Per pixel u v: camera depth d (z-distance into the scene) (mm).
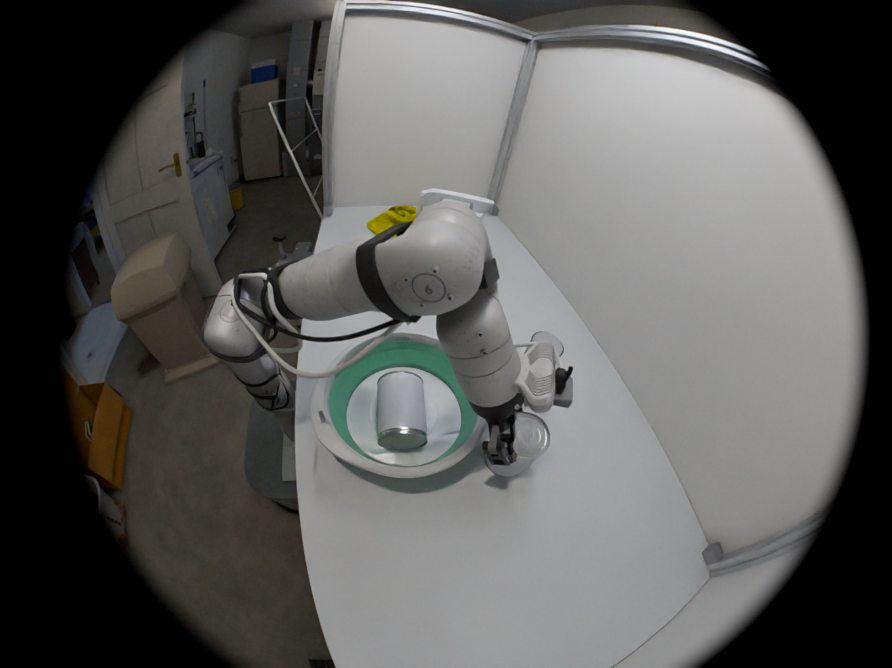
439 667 220
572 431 554
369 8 463
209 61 1142
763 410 319
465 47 691
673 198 467
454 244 179
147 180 771
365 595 287
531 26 1648
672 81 347
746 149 267
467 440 405
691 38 217
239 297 276
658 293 556
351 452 357
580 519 424
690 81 306
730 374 395
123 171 598
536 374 296
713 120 307
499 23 603
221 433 1000
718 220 379
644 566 357
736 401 380
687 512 438
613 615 290
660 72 361
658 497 463
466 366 271
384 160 978
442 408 518
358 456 355
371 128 860
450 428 497
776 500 249
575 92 637
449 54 704
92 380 750
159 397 968
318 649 513
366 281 205
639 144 506
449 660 231
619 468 506
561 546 387
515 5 1358
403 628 261
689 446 482
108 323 1066
